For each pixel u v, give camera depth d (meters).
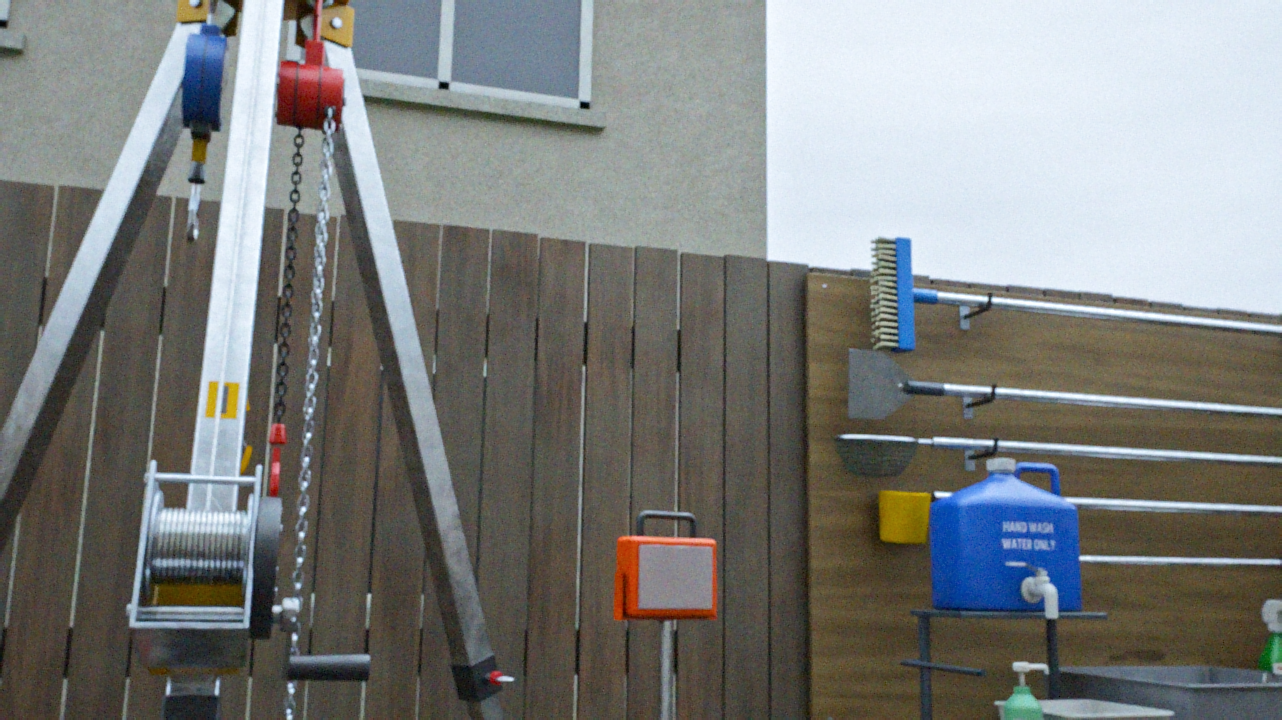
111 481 2.172
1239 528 2.896
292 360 2.307
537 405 2.440
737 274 2.632
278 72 1.805
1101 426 2.825
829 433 2.603
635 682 2.402
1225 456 2.820
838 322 2.658
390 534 2.307
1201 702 2.140
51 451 2.149
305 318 2.329
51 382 1.825
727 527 2.520
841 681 2.508
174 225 2.285
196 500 1.337
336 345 2.338
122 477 2.179
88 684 2.102
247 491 2.239
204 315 2.272
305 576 2.244
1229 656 2.820
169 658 1.170
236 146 1.596
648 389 2.522
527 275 2.482
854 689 2.514
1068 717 2.053
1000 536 2.286
